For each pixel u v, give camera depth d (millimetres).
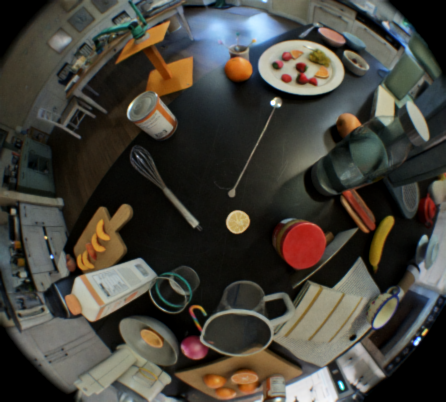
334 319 225
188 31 1536
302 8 1089
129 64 1982
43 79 1374
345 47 334
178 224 367
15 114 1151
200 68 1572
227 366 256
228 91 394
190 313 320
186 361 298
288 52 341
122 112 1731
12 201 826
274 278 304
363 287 239
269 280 306
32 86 1205
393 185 232
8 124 1061
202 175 372
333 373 313
